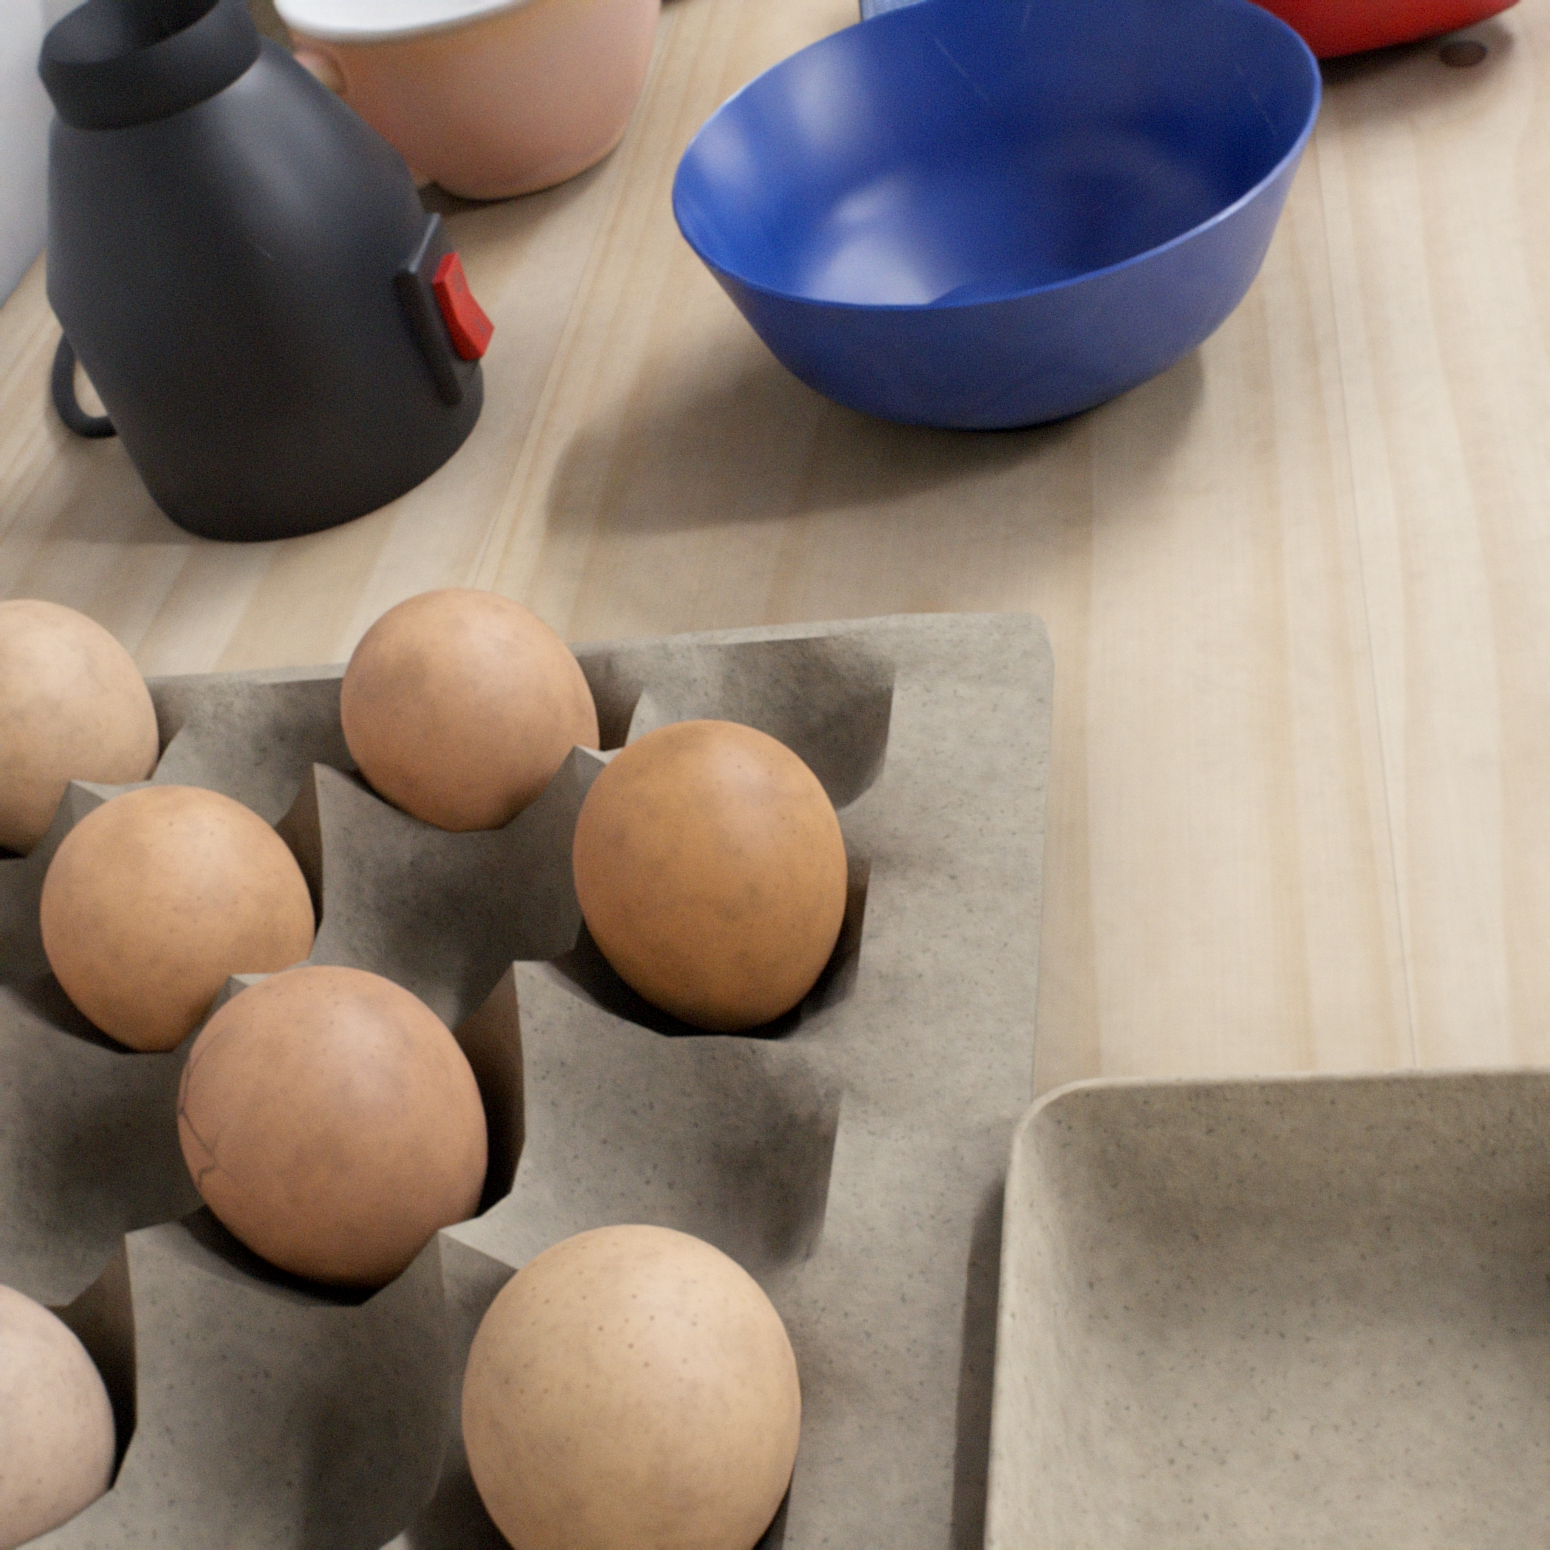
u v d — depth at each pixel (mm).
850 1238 294
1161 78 482
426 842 370
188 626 480
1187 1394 290
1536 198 483
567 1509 249
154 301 454
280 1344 305
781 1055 323
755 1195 325
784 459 475
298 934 351
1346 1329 291
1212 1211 300
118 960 333
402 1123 298
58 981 365
